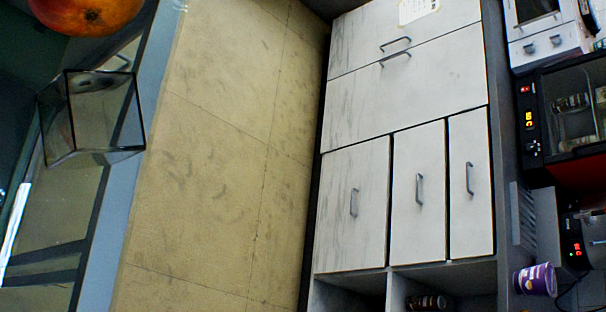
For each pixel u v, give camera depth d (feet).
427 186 5.501
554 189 5.205
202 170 5.779
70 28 1.550
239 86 6.497
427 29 6.350
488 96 5.377
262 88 6.813
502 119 5.241
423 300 5.376
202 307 5.381
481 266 4.968
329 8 7.933
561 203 5.305
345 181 6.383
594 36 6.103
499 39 5.802
